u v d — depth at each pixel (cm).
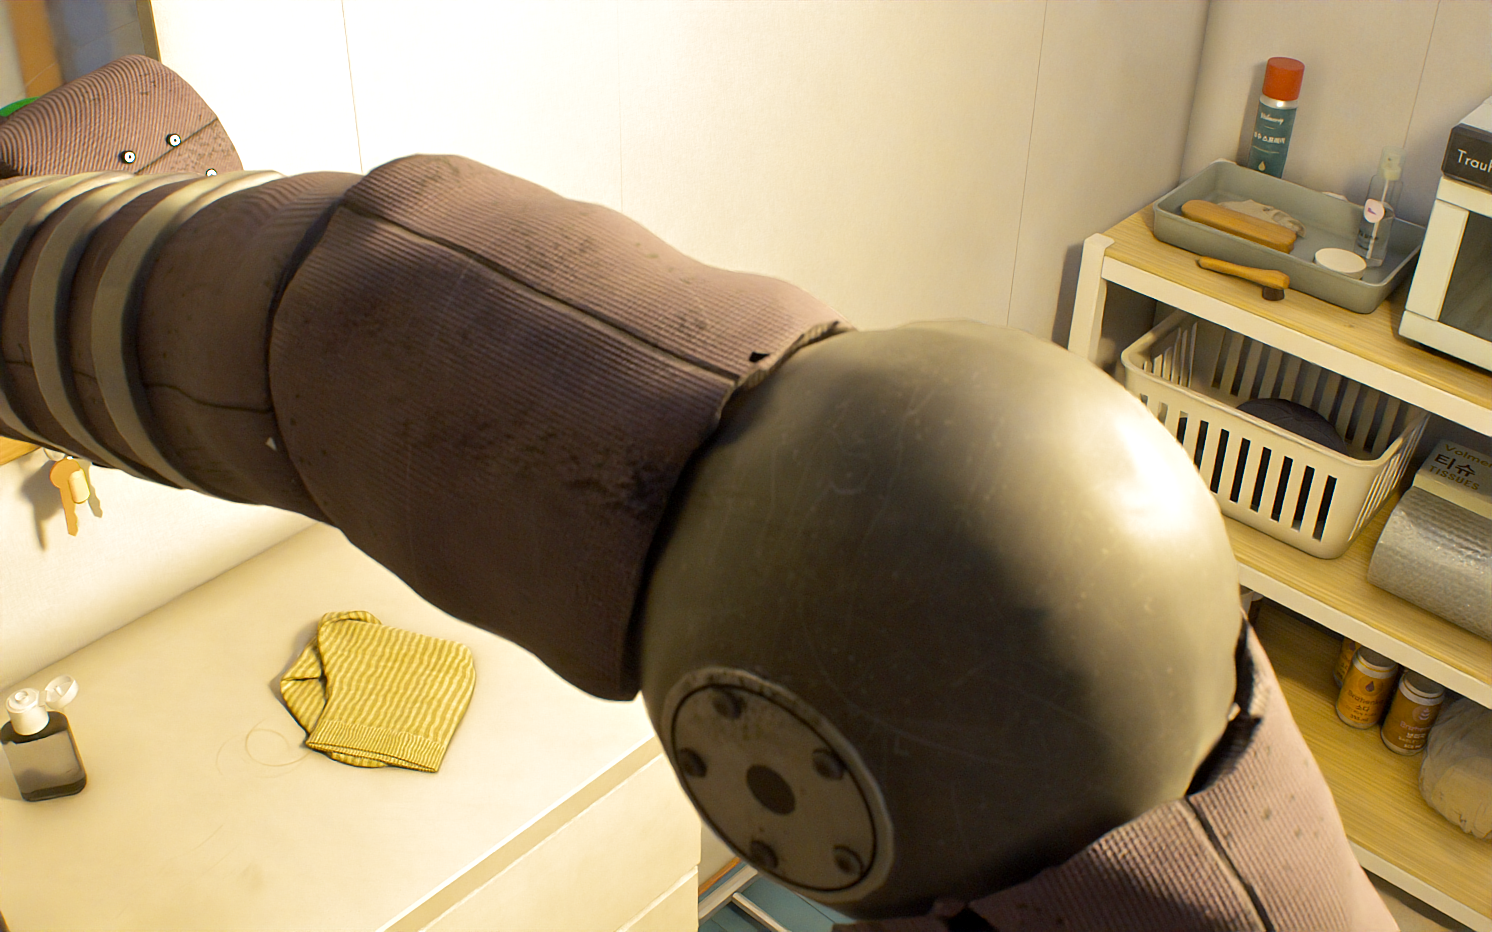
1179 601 21.3
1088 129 189.1
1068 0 172.8
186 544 110.2
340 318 26.4
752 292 25.4
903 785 20.4
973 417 21.3
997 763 20.2
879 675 20.2
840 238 157.7
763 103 139.4
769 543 21.2
